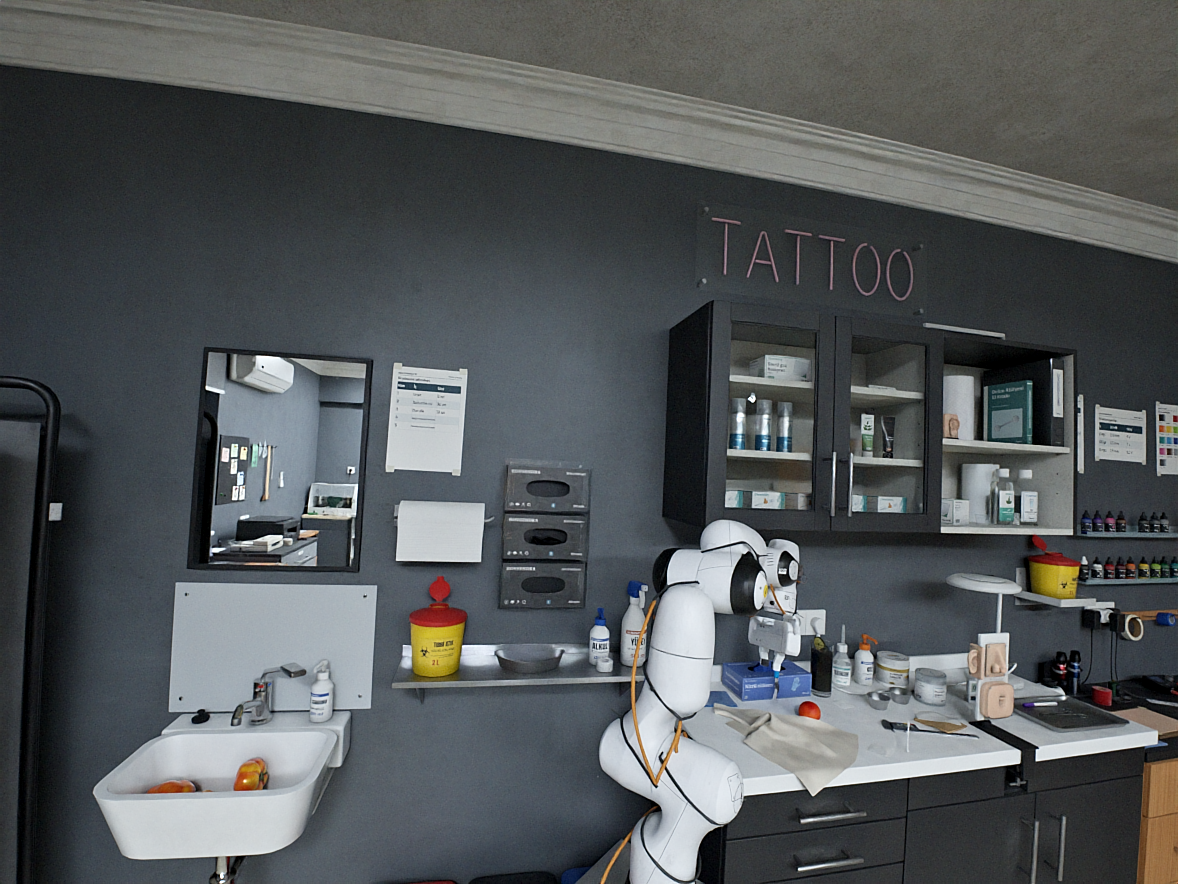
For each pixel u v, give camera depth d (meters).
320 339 1.449
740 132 1.667
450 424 1.512
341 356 1.459
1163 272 2.126
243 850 1.047
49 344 1.312
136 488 1.343
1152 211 1.976
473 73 1.469
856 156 1.753
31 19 1.275
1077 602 1.740
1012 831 1.267
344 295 1.466
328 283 1.458
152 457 1.354
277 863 1.376
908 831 1.205
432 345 1.510
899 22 1.251
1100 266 2.048
